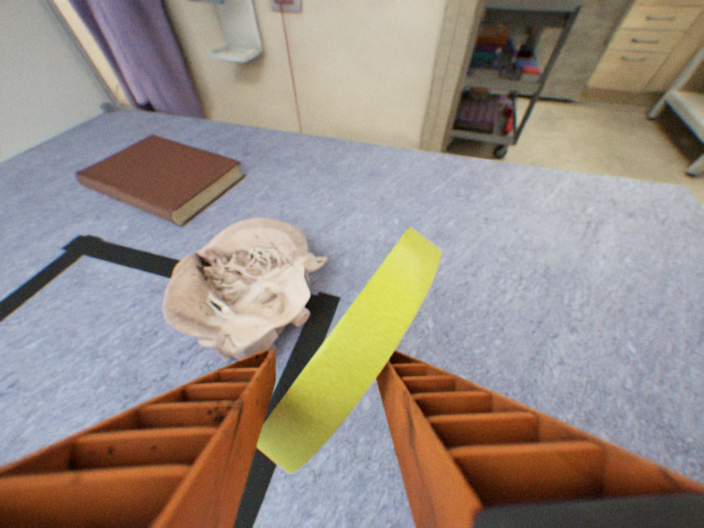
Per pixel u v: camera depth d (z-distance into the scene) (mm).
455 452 51
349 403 83
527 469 52
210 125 675
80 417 277
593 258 404
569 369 304
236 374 88
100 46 707
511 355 314
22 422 275
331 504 234
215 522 52
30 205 484
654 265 395
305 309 326
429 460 55
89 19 672
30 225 452
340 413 83
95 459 55
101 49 712
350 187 515
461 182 523
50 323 342
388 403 91
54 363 311
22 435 268
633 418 274
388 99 698
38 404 285
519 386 293
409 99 683
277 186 518
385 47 620
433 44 589
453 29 552
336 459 254
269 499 236
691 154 2153
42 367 308
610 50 2426
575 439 58
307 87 742
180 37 755
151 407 66
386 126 751
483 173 542
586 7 2265
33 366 309
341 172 546
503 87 1777
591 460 53
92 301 361
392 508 232
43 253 414
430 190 508
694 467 250
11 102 565
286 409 87
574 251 412
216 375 87
